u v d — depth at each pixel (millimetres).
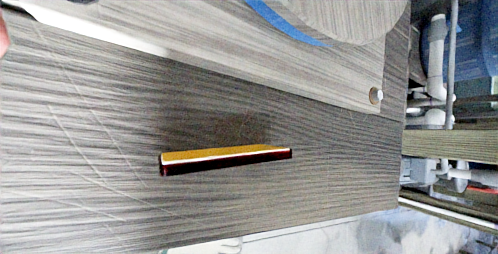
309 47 172
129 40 109
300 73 167
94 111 111
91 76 110
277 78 155
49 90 102
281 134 180
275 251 1180
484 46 894
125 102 119
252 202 165
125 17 103
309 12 119
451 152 494
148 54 125
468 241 3179
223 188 151
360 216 1628
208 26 126
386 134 276
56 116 103
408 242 2082
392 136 284
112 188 116
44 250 101
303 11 117
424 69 1127
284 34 158
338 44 144
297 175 191
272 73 152
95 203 112
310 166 199
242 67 139
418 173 634
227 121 153
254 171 166
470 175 640
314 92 176
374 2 155
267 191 173
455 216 787
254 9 143
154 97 127
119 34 103
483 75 1007
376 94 217
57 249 104
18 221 97
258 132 167
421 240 2250
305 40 156
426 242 2323
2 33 53
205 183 144
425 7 854
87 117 110
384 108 272
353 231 1580
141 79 123
